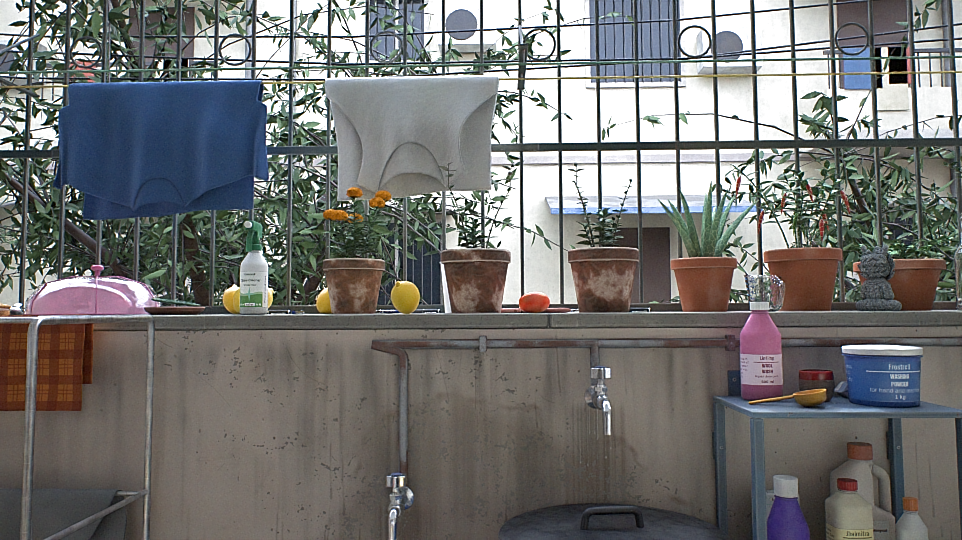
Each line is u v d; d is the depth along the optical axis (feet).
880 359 4.534
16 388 5.102
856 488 4.546
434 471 5.249
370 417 5.289
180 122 6.143
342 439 5.285
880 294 5.372
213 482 5.294
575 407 5.247
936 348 5.194
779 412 4.352
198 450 5.313
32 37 6.697
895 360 4.506
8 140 15.471
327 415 5.300
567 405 5.250
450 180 6.048
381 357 5.316
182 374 5.354
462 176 6.219
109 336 5.390
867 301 5.409
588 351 5.271
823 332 5.227
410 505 5.146
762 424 4.349
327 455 5.281
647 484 5.195
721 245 5.804
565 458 5.225
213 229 6.645
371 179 6.046
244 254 15.805
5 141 15.430
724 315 5.209
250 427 5.312
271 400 5.320
